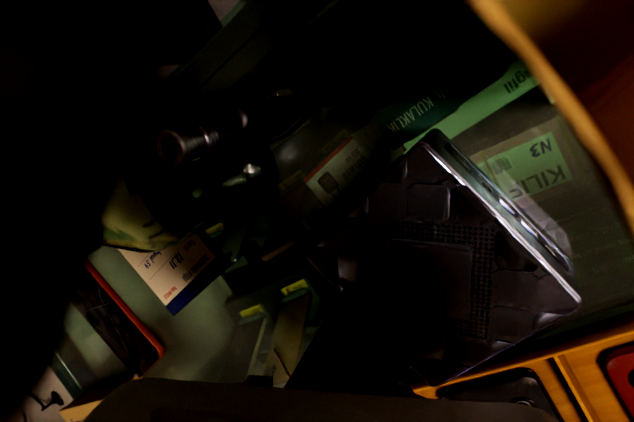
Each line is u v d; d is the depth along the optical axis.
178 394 0.189
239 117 0.220
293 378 0.238
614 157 0.115
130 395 0.182
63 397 0.632
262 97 0.235
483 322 0.256
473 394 0.314
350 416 0.111
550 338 0.285
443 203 0.240
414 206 0.248
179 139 0.204
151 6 1.443
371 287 0.280
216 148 0.231
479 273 0.246
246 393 0.196
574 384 0.275
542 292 0.235
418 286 0.265
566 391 0.294
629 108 0.150
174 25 1.432
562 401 0.298
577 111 0.053
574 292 0.229
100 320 0.491
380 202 0.256
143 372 0.490
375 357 0.223
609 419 0.288
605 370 0.278
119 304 0.467
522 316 0.244
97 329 0.500
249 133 0.228
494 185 0.263
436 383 0.285
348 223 0.270
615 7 0.213
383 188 0.252
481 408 0.195
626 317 0.257
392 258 0.266
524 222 0.253
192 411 0.174
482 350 0.262
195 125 0.220
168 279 0.416
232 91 0.221
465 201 0.235
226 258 0.385
